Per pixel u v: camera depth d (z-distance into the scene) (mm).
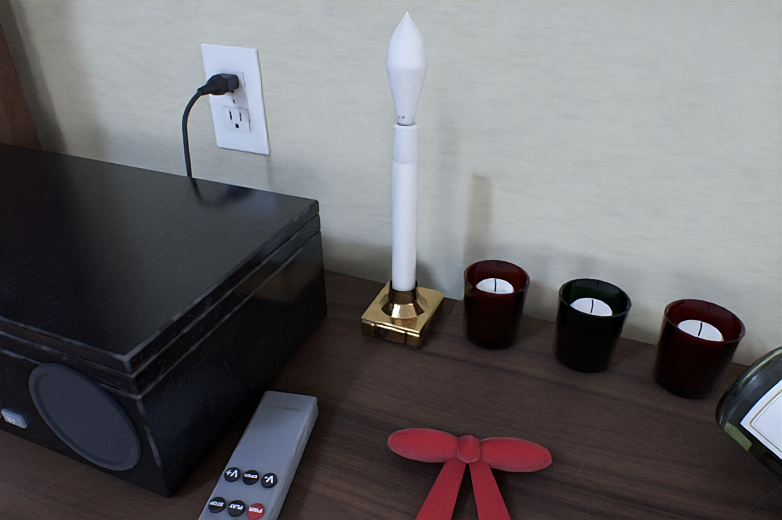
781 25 421
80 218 477
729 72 447
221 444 441
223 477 390
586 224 551
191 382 388
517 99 519
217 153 683
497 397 484
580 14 467
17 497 401
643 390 491
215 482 412
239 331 430
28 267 412
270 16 572
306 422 434
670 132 484
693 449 437
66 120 754
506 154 548
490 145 550
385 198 624
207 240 445
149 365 347
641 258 547
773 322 528
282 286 477
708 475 417
